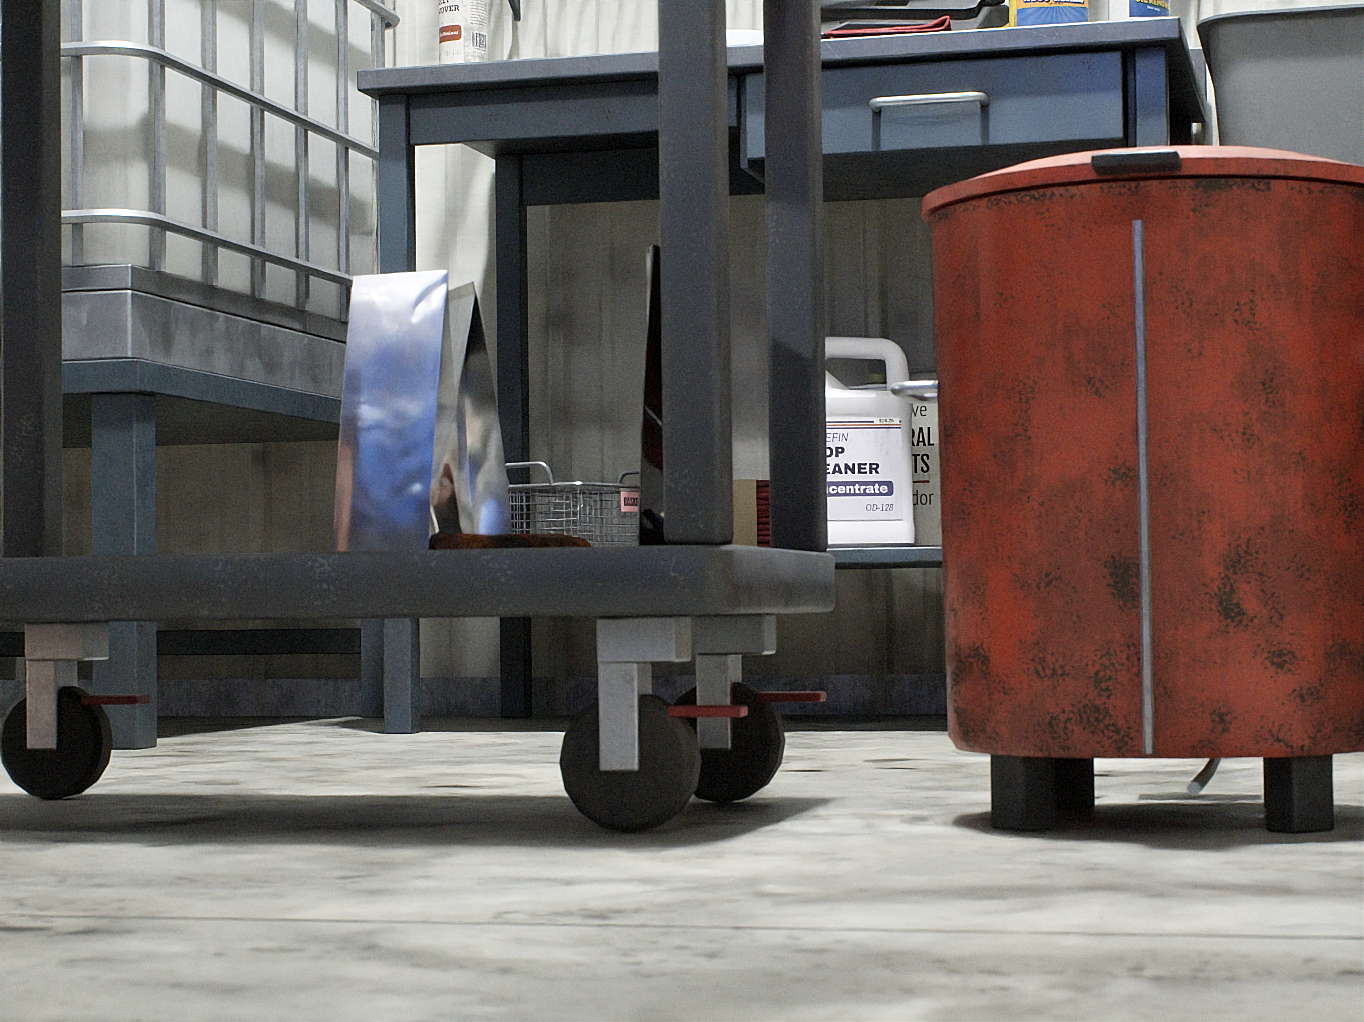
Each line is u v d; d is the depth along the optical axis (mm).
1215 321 1888
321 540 4354
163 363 3428
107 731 2426
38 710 2417
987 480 1964
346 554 1991
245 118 3736
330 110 4047
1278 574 1891
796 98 2296
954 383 2007
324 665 4345
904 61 3498
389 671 3641
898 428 3582
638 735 1973
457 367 2251
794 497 2284
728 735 2261
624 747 1972
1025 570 1934
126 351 3338
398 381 2168
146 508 3346
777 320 2293
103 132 3384
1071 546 1911
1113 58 3420
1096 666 1900
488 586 1962
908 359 4128
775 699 2260
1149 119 3416
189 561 2021
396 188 3662
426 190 4330
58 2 2508
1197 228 1889
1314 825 1910
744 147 3565
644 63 3551
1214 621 1883
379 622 4209
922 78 3479
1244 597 1884
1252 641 1885
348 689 4314
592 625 4237
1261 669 1886
